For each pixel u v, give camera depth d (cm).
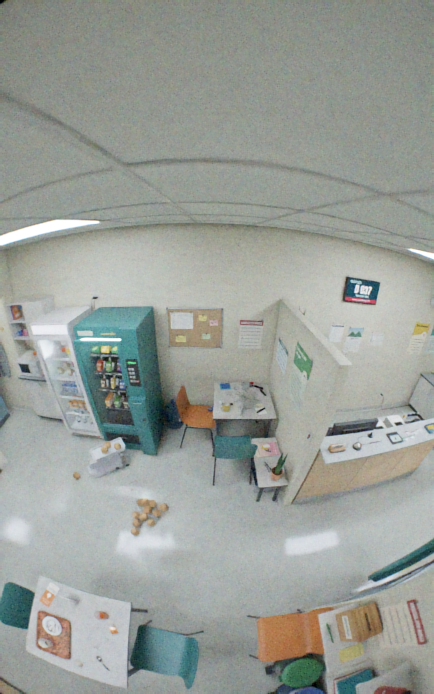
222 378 334.8
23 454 245.8
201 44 6.6
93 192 54.5
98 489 230.2
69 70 6.1
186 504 230.1
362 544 169.2
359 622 43.1
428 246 97.2
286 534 196.0
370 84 7.8
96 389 263.6
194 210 124.0
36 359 273.8
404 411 369.8
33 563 118.5
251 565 165.3
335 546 174.4
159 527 199.8
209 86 12.7
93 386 255.8
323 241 251.3
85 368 235.5
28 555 124.1
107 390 271.3
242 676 52.1
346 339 312.9
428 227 54.7
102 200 69.4
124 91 11.8
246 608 122.2
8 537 130.9
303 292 281.0
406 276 268.9
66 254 243.9
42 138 15.9
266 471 229.8
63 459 258.5
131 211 111.6
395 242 141.7
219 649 81.2
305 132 21.0
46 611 54.1
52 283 259.1
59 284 260.8
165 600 125.5
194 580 148.8
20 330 267.1
